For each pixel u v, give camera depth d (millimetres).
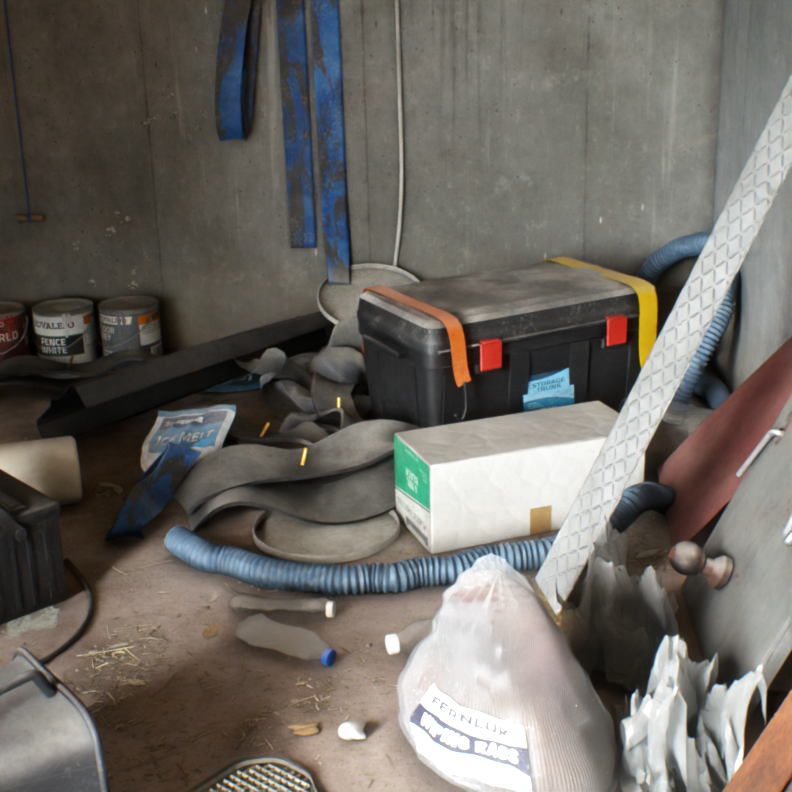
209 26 3583
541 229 3716
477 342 2888
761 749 1448
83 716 1703
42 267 3839
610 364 3107
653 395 2262
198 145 3693
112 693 2153
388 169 3685
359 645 2278
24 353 3736
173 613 2404
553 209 3695
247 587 2493
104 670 2222
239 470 2782
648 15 3507
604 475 2338
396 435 2707
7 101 3683
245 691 2148
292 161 3687
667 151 3624
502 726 1829
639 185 3659
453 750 1864
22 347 3725
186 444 2991
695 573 2241
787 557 1991
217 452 2822
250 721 2063
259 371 3394
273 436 3065
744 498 2322
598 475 2356
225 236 3776
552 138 3630
